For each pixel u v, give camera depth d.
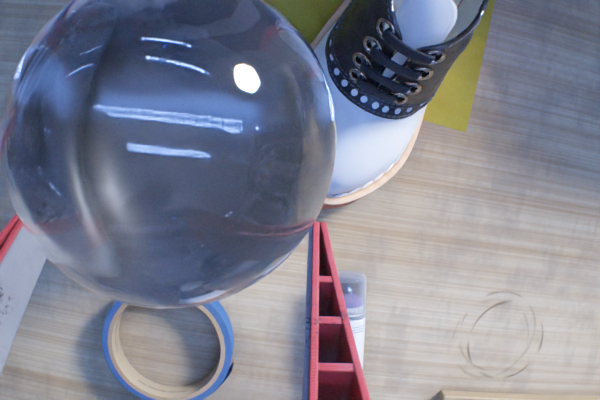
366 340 0.371
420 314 0.371
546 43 0.349
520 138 0.357
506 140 0.357
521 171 0.361
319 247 0.158
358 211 0.359
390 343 0.372
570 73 0.353
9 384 0.365
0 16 0.329
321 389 0.121
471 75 0.350
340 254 0.362
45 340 0.361
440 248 0.365
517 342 0.378
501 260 0.368
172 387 0.368
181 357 0.367
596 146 0.361
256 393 0.373
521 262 0.369
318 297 0.132
